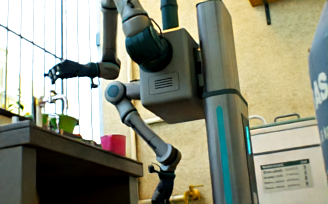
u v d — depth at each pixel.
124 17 1.566
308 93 2.694
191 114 1.715
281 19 2.863
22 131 1.521
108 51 1.803
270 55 2.833
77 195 2.186
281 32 2.843
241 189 1.455
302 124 2.114
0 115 2.118
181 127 2.933
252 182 1.531
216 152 1.504
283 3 2.883
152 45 1.510
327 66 0.447
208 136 1.536
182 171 2.860
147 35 1.510
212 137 1.522
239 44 2.925
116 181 2.130
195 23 3.076
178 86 1.572
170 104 1.595
